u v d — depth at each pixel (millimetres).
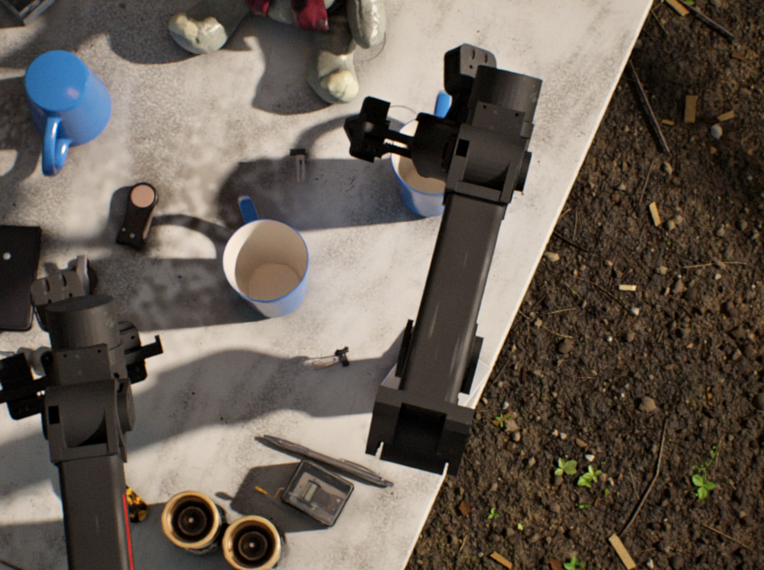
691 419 2905
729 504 2883
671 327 2927
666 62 3003
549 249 2951
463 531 2878
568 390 2915
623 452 2897
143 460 2157
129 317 2185
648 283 2942
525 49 2236
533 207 2204
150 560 2138
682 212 2959
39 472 2156
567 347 2921
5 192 2212
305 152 2217
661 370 2918
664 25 3012
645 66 3002
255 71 2234
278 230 2111
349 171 2213
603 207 2962
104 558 1682
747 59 3002
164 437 2162
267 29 2243
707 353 2923
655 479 2889
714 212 2960
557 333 2929
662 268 2942
